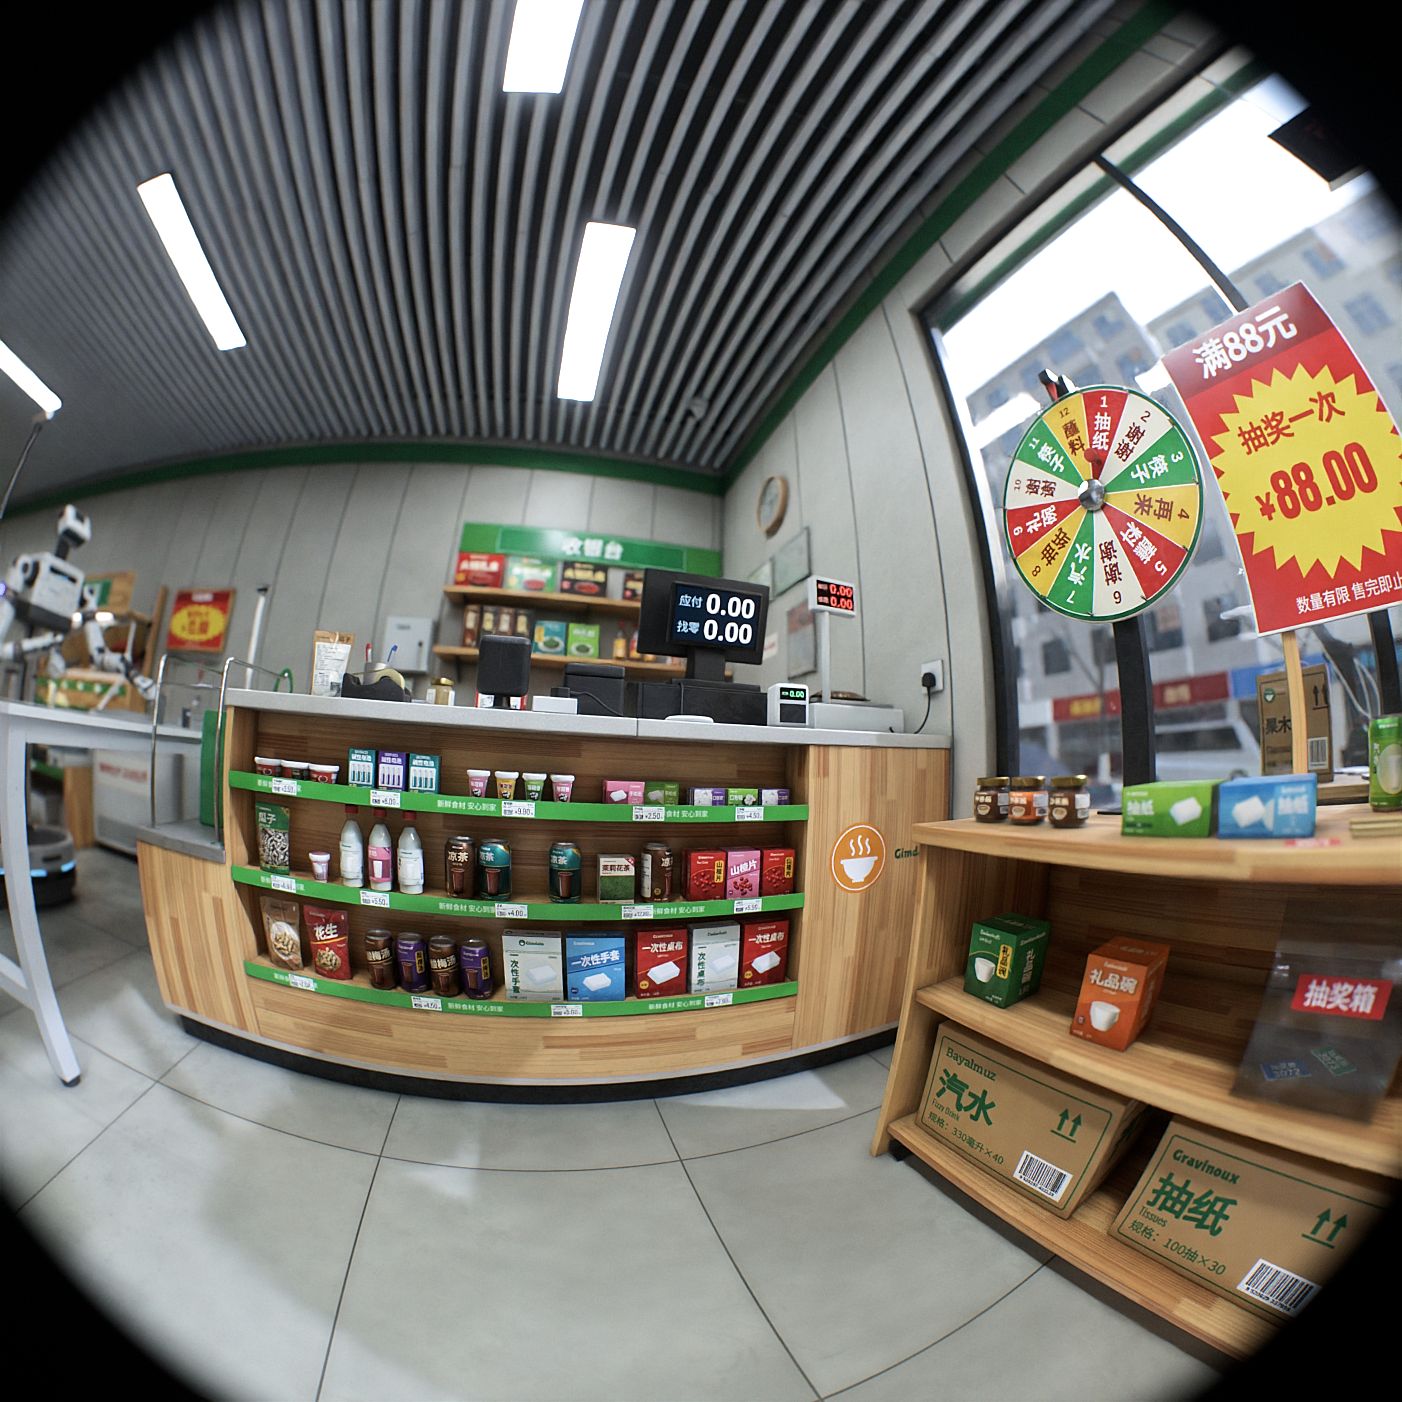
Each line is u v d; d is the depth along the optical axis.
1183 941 0.491
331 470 2.382
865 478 1.638
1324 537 0.256
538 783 0.904
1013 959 0.582
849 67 0.481
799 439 2.150
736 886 1.010
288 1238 0.200
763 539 2.531
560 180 1.030
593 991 0.891
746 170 1.006
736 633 1.295
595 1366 0.170
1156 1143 0.318
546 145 1.011
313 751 0.842
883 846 1.108
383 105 0.430
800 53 0.554
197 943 0.578
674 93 0.797
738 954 1.004
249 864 0.719
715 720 1.198
